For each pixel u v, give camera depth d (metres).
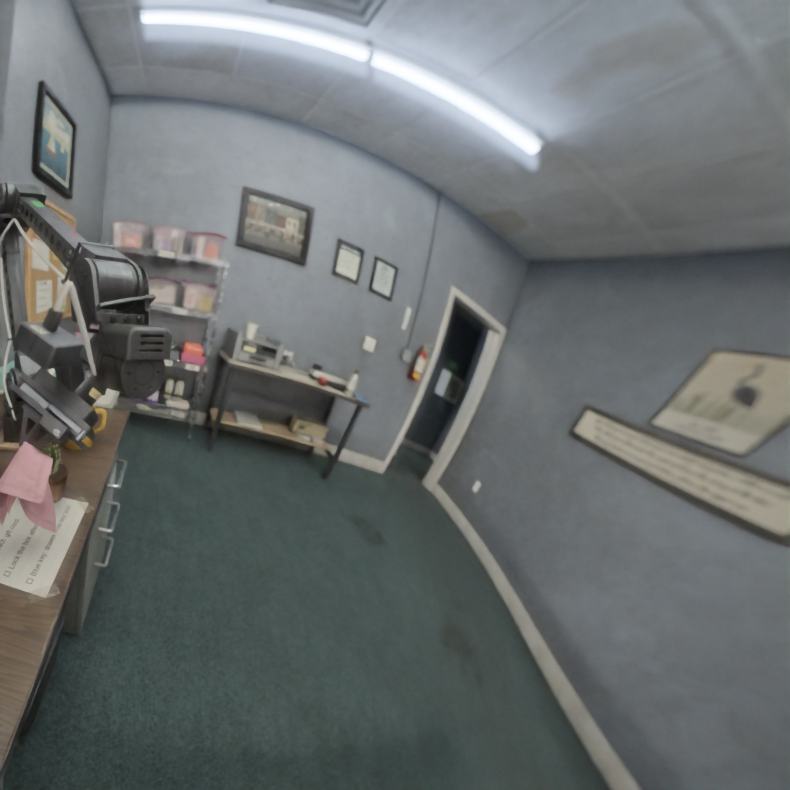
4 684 0.303
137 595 1.253
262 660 1.001
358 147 0.748
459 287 0.995
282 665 0.975
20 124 0.579
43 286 1.214
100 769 0.714
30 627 0.365
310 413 2.303
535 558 0.697
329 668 0.933
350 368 1.936
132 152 1.402
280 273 1.713
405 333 1.533
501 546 1.090
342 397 1.674
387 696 0.763
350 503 1.877
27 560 0.452
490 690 0.526
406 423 1.954
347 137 0.722
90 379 0.323
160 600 1.236
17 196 0.384
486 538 1.292
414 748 0.527
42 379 0.322
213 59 0.510
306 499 1.877
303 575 1.342
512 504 1.010
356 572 1.344
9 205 0.403
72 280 0.292
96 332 0.317
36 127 0.646
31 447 0.337
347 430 1.839
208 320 2.080
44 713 0.853
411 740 0.562
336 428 2.290
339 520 1.709
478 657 0.710
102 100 0.989
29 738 0.781
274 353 1.767
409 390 1.788
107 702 0.895
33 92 0.513
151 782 0.678
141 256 1.946
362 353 1.818
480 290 0.869
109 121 1.236
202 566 1.390
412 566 1.351
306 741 0.715
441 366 2.315
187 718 0.845
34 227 0.365
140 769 0.714
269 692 0.893
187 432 2.538
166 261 1.899
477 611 0.952
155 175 1.497
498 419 1.170
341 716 0.758
